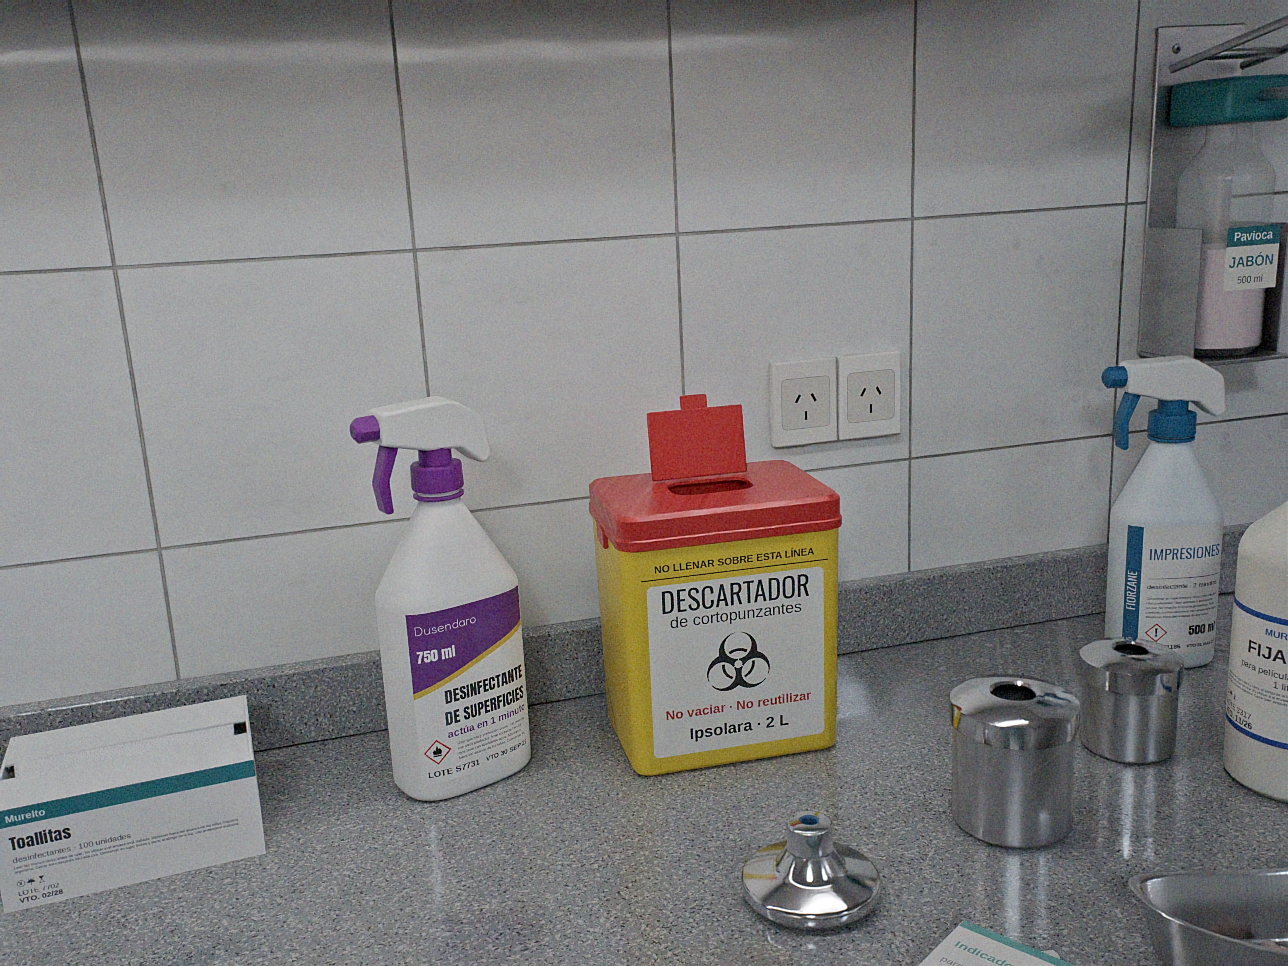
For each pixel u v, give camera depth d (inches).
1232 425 44.27
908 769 33.16
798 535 32.46
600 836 30.54
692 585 32.10
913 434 40.69
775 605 32.82
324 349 34.68
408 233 34.60
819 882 26.87
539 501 37.52
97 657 34.88
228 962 26.42
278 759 35.50
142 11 31.52
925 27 37.54
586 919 27.22
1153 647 33.26
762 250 37.70
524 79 34.54
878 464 40.57
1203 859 28.51
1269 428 44.76
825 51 36.82
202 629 35.52
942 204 39.06
